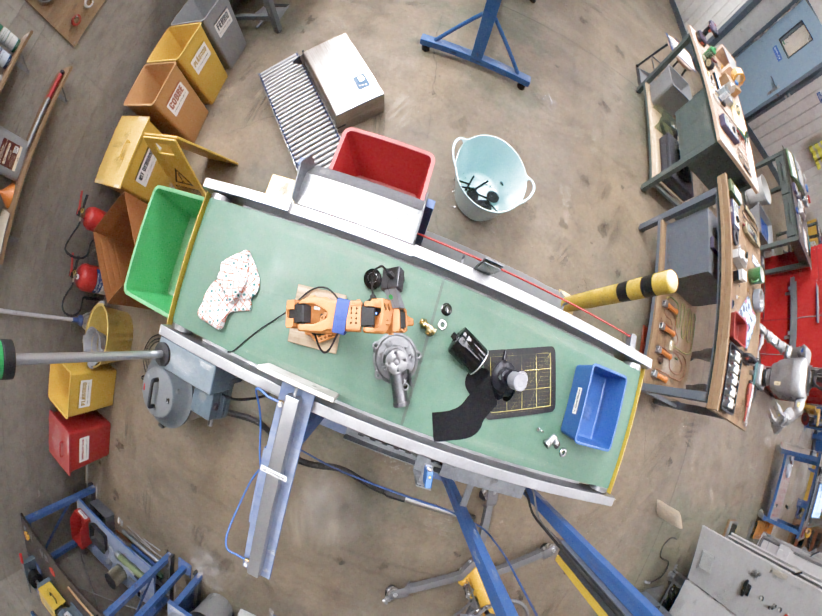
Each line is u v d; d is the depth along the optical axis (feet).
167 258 4.042
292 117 5.397
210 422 3.553
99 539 4.534
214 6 4.031
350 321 1.900
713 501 5.105
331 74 5.009
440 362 2.741
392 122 5.518
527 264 5.399
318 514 5.274
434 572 5.209
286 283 2.777
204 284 2.786
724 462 5.145
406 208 2.801
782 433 5.062
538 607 5.132
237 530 5.268
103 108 3.720
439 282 2.765
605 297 3.936
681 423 5.234
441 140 5.496
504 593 2.113
